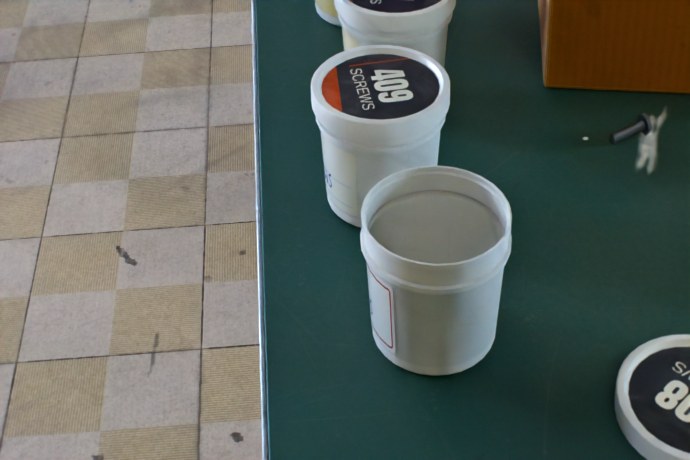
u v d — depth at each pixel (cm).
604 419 58.9
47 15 284.0
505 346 63.2
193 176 230.8
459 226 64.9
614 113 80.4
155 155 236.7
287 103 82.3
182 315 199.8
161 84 257.7
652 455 56.5
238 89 255.2
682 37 79.9
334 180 70.8
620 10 79.6
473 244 64.8
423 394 60.6
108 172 232.6
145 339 195.5
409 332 60.4
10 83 260.0
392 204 64.0
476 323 60.4
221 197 225.3
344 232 71.0
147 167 233.6
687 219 71.2
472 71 85.0
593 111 80.6
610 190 73.6
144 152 237.6
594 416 59.1
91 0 289.3
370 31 77.8
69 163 235.4
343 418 59.5
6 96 255.8
